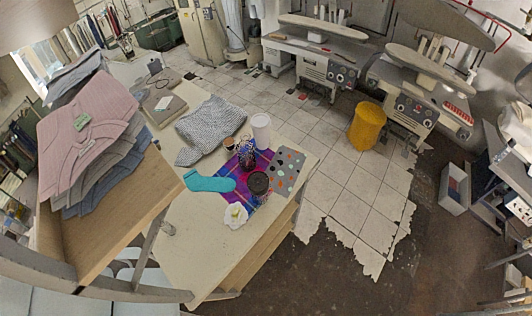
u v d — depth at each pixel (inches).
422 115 47.03
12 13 3.28
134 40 141.73
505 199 29.30
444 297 34.58
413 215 54.19
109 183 9.97
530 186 20.92
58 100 14.59
